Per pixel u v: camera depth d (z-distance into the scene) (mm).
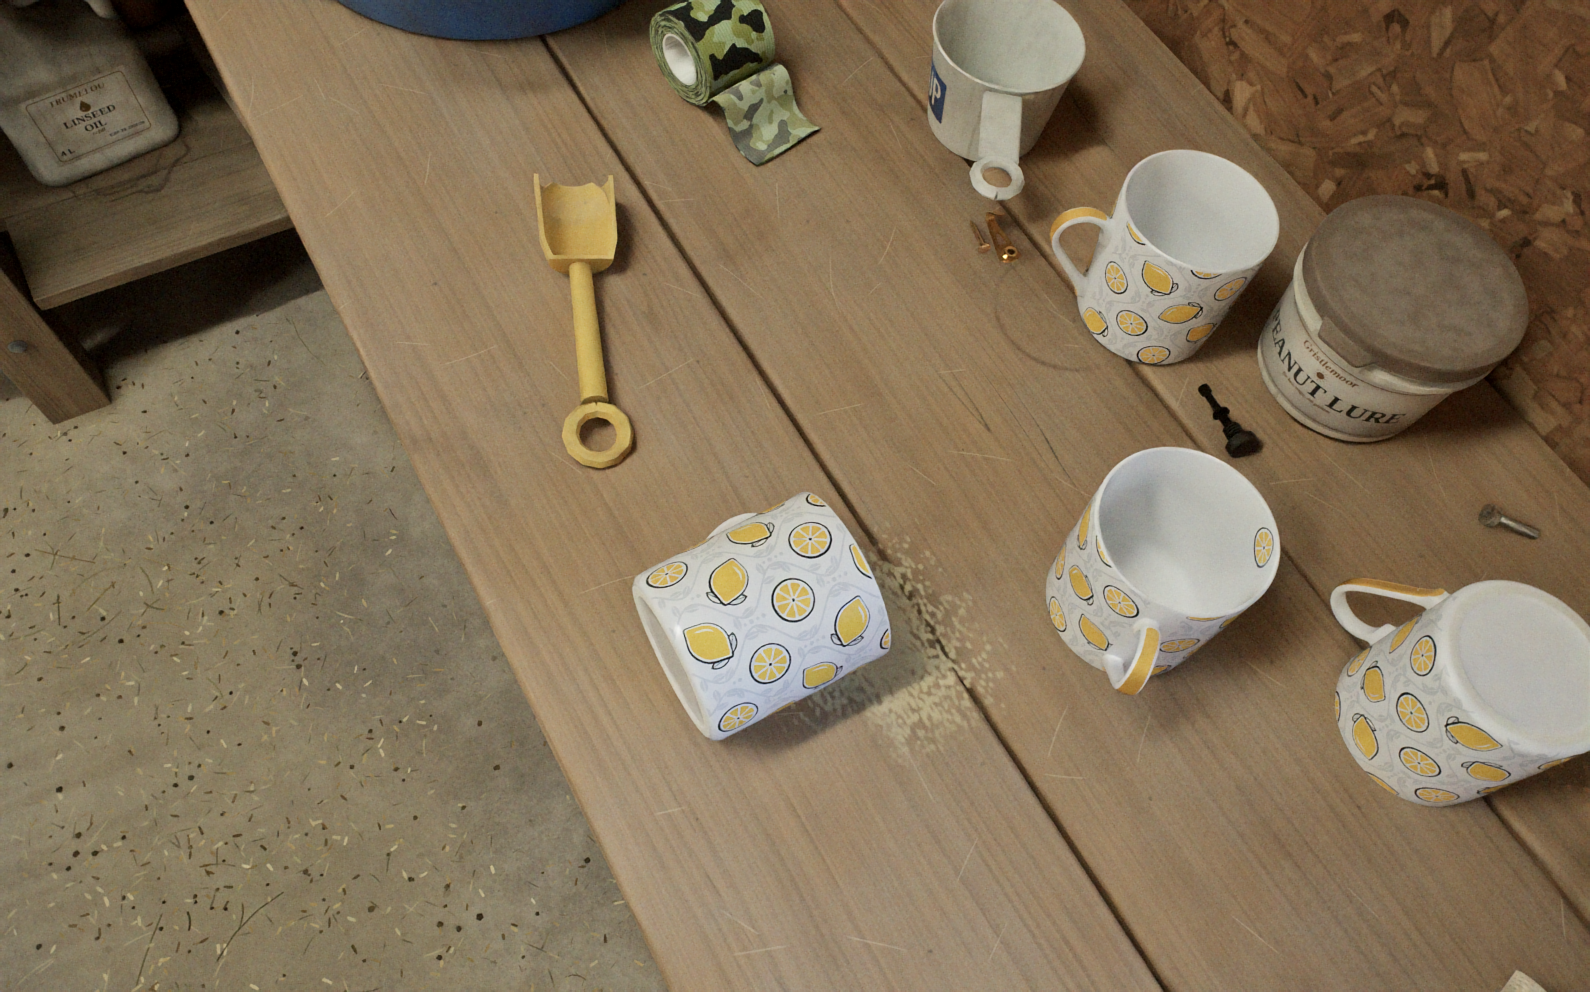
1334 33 653
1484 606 486
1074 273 615
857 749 516
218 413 1452
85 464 1402
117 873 1192
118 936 1165
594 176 657
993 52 704
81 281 1284
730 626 453
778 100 684
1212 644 558
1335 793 528
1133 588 472
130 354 1479
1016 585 562
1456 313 561
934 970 475
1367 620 572
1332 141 684
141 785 1235
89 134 1309
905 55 729
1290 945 494
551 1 675
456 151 655
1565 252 588
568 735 505
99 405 1433
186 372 1475
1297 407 614
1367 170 672
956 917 486
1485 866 519
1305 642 563
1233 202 607
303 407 1469
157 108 1341
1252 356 643
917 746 519
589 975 1192
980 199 678
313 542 1384
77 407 1417
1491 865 520
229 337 1506
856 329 625
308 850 1221
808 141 686
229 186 1367
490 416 577
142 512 1380
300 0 699
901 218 665
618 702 515
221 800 1236
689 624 451
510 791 1271
